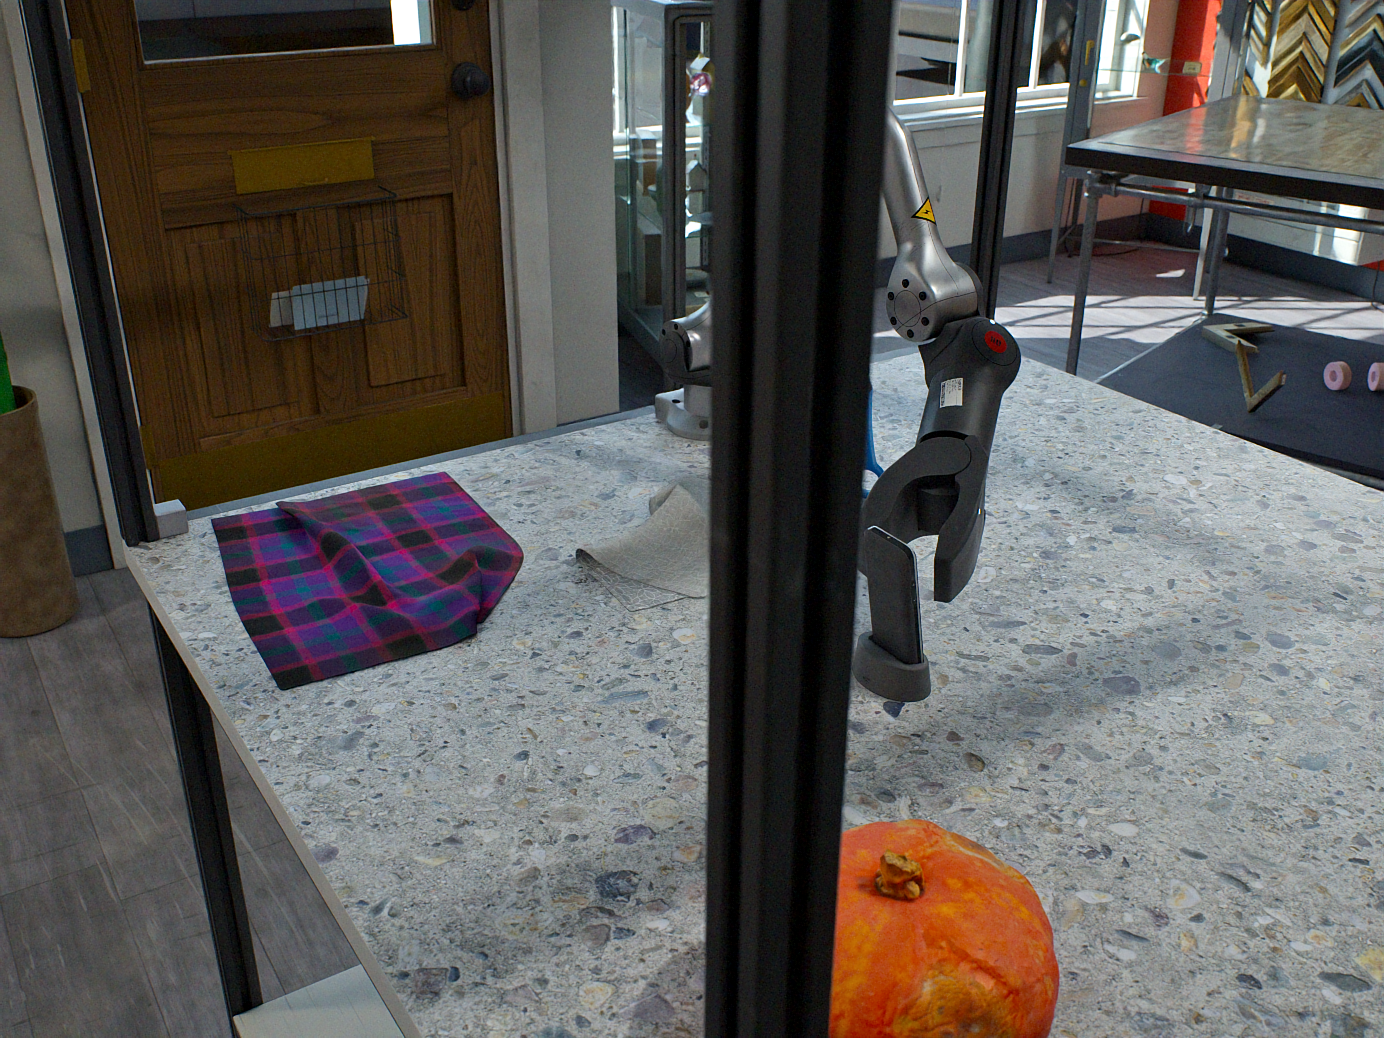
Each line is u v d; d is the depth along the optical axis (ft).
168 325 9.645
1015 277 17.182
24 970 6.390
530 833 3.055
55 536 9.106
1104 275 17.277
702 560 4.197
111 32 8.765
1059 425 5.283
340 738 3.386
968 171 16.834
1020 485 4.771
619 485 4.767
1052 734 3.404
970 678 3.639
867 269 1.058
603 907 2.838
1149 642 3.808
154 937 6.592
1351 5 15.693
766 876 1.264
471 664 3.700
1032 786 3.212
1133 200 18.629
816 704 1.226
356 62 9.665
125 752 7.969
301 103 9.567
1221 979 2.653
